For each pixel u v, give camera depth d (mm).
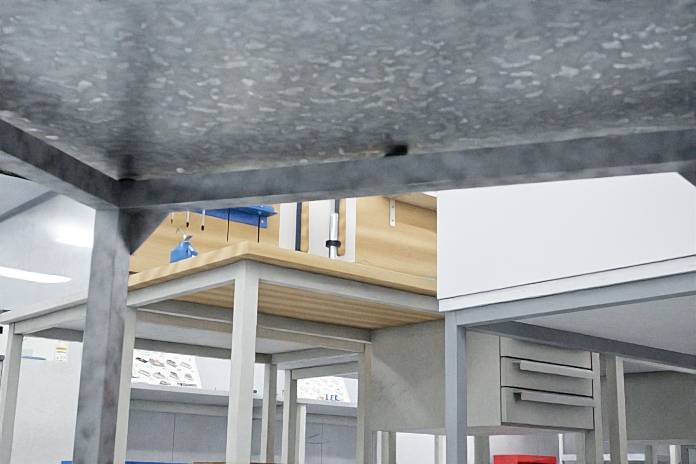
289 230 3104
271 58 984
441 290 2325
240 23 910
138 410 5748
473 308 2257
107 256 1359
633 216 1951
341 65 997
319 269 2350
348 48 958
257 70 1014
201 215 2894
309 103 1099
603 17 883
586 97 1064
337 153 1263
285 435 3950
